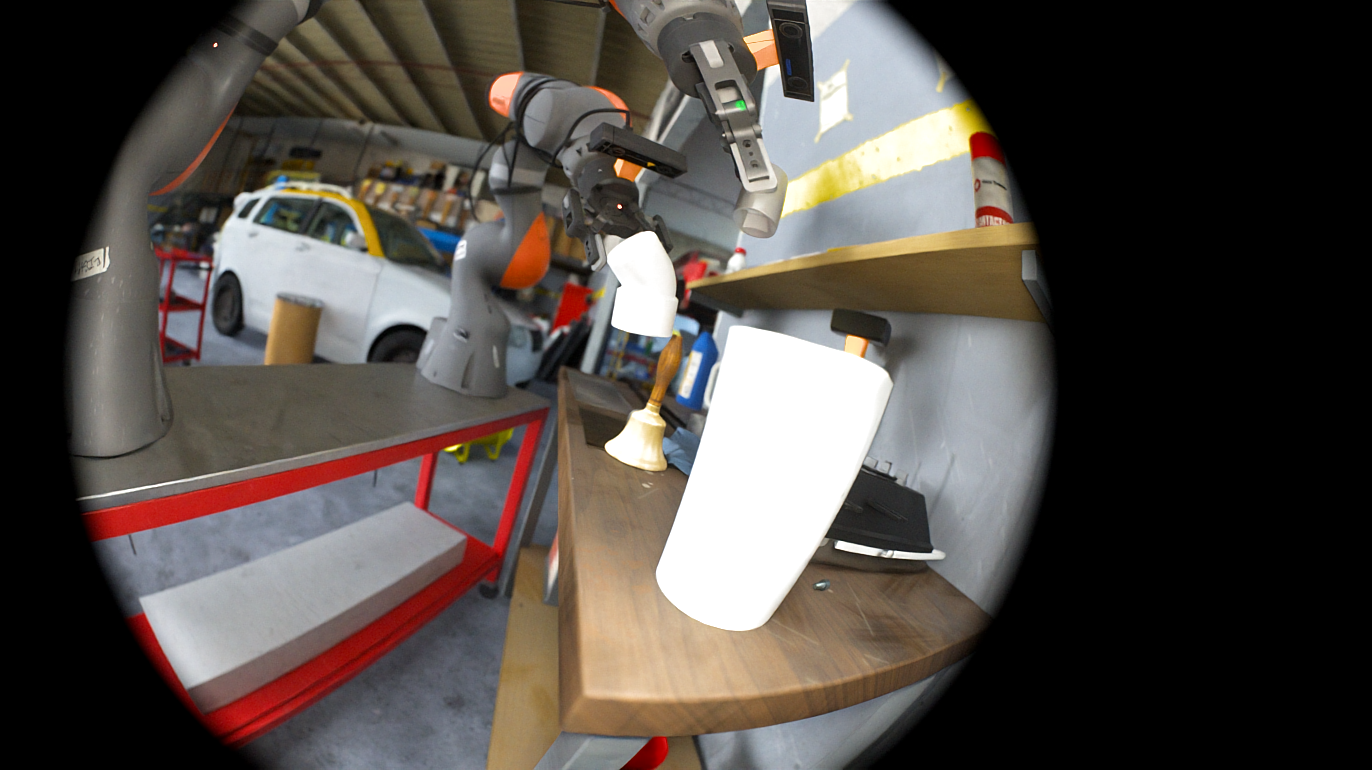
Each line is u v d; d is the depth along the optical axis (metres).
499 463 2.579
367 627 0.733
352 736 0.548
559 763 0.180
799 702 0.139
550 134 0.496
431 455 1.317
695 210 8.962
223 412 0.424
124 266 0.203
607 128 0.385
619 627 0.181
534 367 3.437
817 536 0.178
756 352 0.190
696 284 1.105
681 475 0.479
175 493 0.250
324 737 0.505
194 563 0.769
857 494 0.294
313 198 2.945
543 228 0.961
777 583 0.182
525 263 0.966
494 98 0.740
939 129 0.357
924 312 0.442
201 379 0.479
